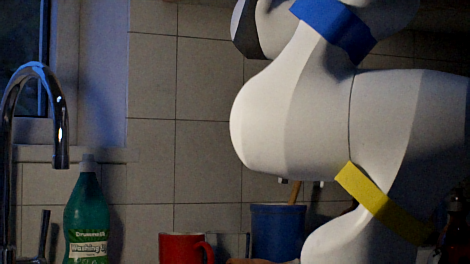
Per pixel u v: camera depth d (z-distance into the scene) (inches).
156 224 78.32
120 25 78.11
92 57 81.21
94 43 81.04
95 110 80.63
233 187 82.26
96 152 75.49
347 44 42.22
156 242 78.31
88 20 81.87
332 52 41.93
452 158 40.39
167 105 78.92
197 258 73.82
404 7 42.44
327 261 41.21
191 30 80.15
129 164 77.06
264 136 42.12
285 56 42.79
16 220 71.99
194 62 80.29
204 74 80.80
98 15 80.69
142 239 77.64
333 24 41.76
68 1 82.20
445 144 40.20
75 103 82.53
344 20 41.73
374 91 41.09
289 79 42.04
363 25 42.13
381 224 40.69
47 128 81.16
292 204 81.14
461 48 96.88
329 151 41.43
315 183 67.24
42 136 80.92
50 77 62.40
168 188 78.93
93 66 81.05
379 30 42.89
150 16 78.12
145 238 77.78
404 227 40.83
